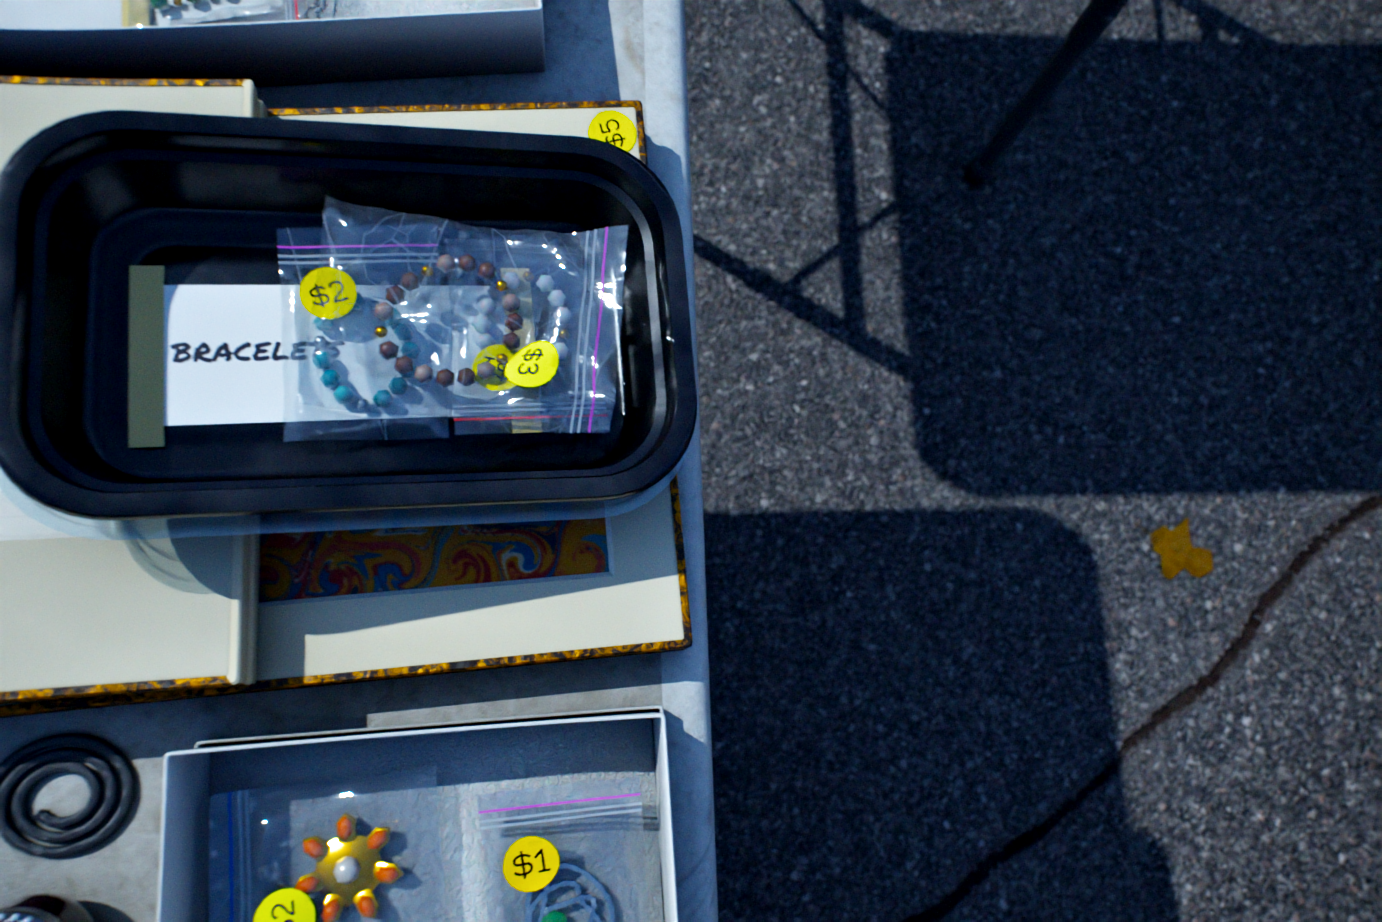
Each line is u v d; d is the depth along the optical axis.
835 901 1.155
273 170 0.410
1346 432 1.351
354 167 0.416
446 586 0.436
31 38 0.448
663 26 0.533
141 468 0.398
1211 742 1.242
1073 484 1.294
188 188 0.413
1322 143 1.444
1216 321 1.365
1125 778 1.221
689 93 1.354
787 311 1.303
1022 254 1.356
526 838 0.417
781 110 1.363
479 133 0.420
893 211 1.349
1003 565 1.261
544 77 0.519
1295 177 1.427
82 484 0.364
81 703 0.410
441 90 0.512
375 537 0.438
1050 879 1.186
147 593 0.399
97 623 0.395
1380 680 1.282
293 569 0.431
